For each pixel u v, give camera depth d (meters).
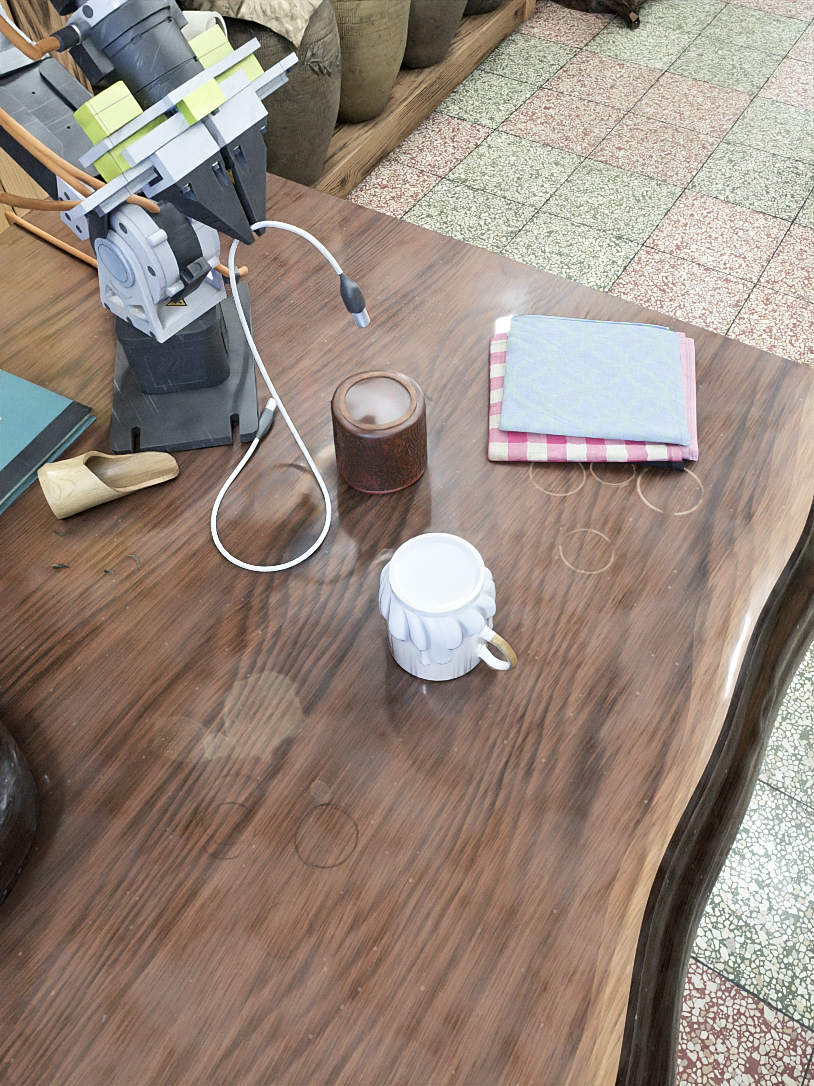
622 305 0.800
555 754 0.543
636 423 0.686
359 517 0.659
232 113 0.522
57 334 0.793
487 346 0.770
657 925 0.496
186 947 0.480
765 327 1.892
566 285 0.819
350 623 0.603
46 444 0.694
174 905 0.494
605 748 0.545
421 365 0.757
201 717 0.563
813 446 0.692
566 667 0.579
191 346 0.690
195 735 0.556
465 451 0.696
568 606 0.608
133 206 0.591
